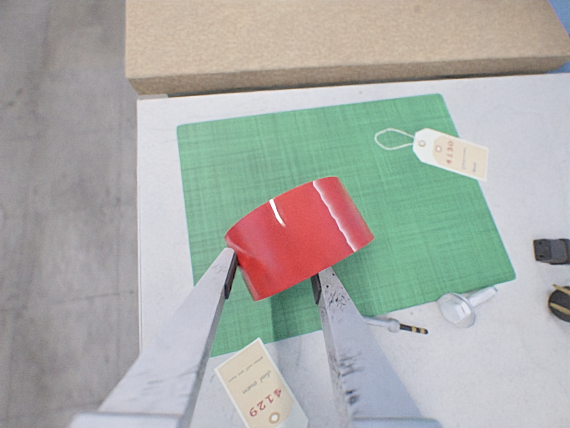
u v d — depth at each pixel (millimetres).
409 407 78
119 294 970
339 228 130
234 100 258
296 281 122
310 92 270
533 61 312
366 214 237
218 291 115
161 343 88
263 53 265
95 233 1019
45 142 1099
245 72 261
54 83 1177
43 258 977
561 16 333
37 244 988
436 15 304
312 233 125
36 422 842
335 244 125
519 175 267
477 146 267
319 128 257
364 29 287
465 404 204
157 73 247
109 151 1115
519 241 247
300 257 123
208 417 186
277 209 128
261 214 130
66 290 956
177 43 258
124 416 66
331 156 249
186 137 241
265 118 254
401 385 84
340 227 130
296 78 281
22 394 859
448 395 205
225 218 224
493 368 213
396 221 238
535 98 298
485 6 317
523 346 221
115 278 983
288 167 242
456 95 287
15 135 1096
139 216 219
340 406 83
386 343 211
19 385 865
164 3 271
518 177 266
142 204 222
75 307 944
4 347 890
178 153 238
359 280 220
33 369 881
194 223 220
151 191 226
